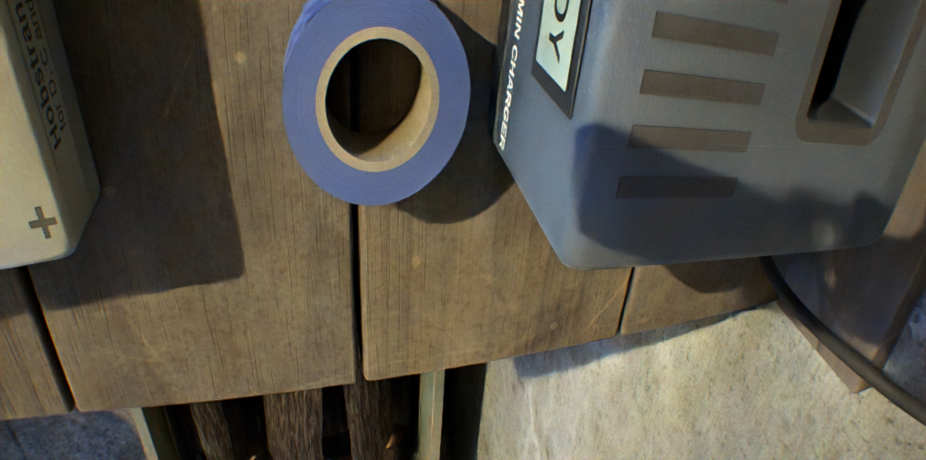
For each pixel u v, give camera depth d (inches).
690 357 17.19
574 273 10.18
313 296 8.87
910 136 6.63
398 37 6.66
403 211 8.64
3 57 4.97
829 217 6.85
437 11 6.65
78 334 7.96
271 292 8.62
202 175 7.48
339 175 7.25
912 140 6.68
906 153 6.76
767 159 6.06
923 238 8.72
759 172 6.11
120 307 7.98
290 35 6.97
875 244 9.69
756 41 5.29
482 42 7.78
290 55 6.39
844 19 6.68
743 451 14.79
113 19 6.25
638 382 20.33
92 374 8.34
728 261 11.31
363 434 35.99
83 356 8.15
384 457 42.34
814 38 5.48
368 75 7.55
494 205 9.04
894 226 9.27
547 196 6.17
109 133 6.83
